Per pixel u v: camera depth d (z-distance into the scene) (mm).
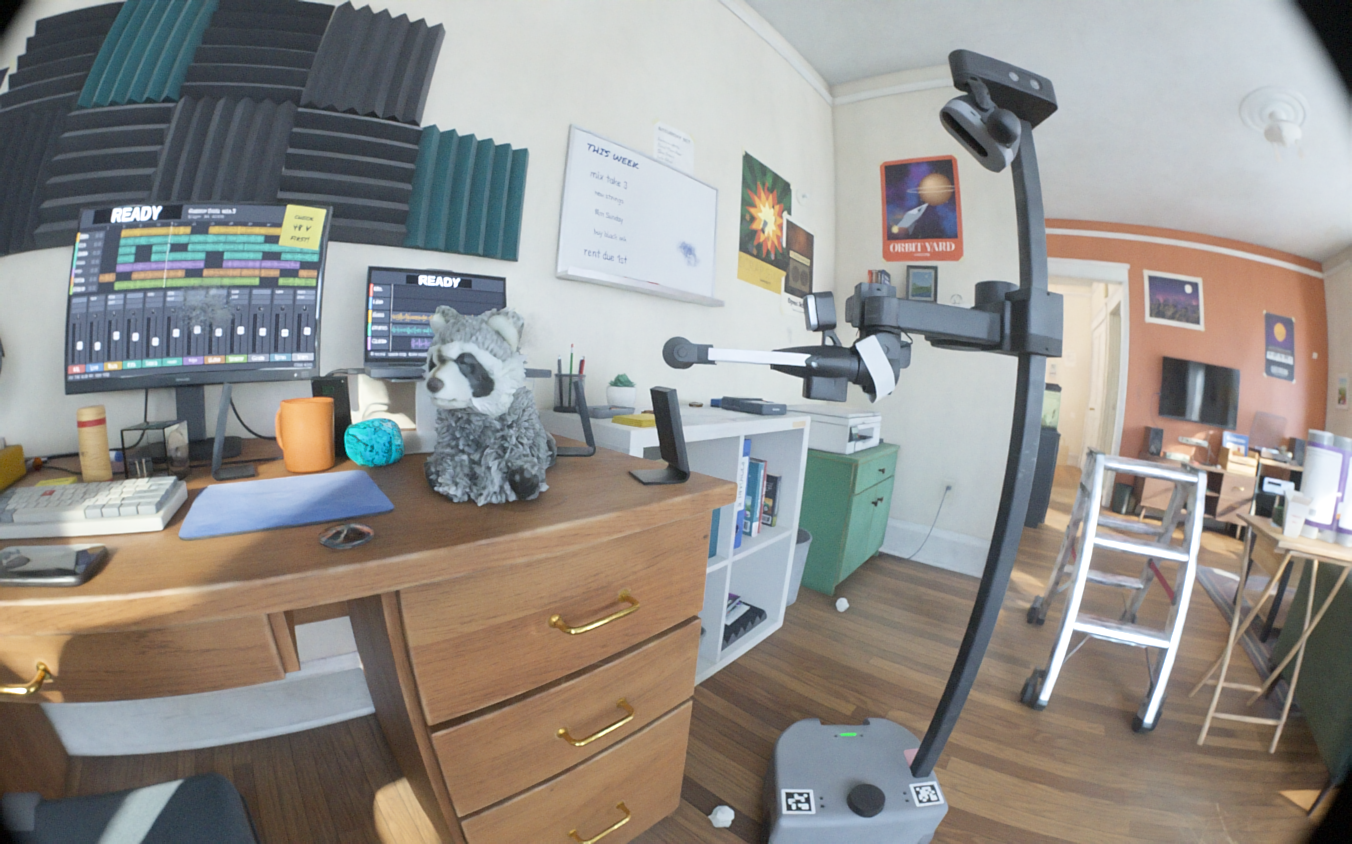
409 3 682
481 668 388
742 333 1787
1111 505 2886
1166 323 2348
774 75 1752
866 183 2133
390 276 798
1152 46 683
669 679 606
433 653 351
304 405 478
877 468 1858
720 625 1236
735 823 708
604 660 522
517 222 1009
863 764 694
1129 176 1824
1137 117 1225
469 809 382
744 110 1623
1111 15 700
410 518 393
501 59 904
